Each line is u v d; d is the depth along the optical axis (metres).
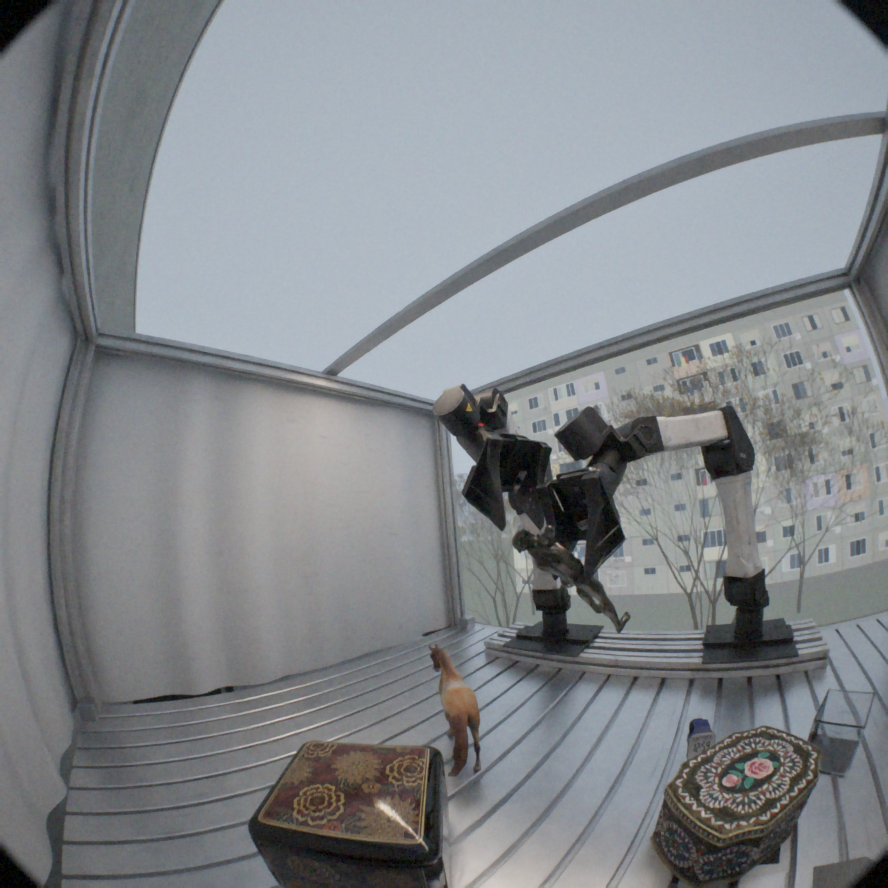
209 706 0.456
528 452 0.489
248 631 0.620
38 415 0.284
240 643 0.602
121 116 0.292
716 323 0.604
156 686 0.435
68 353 0.374
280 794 0.175
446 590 1.094
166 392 0.596
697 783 0.153
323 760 0.236
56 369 0.329
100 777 0.147
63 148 0.094
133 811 0.129
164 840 0.114
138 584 0.479
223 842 0.150
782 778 0.098
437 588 1.063
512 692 0.573
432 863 0.127
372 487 0.973
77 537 0.393
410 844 0.138
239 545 0.658
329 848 0.128
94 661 0.344
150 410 0.564
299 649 0.702
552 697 0.527
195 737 0.342
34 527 0.266
